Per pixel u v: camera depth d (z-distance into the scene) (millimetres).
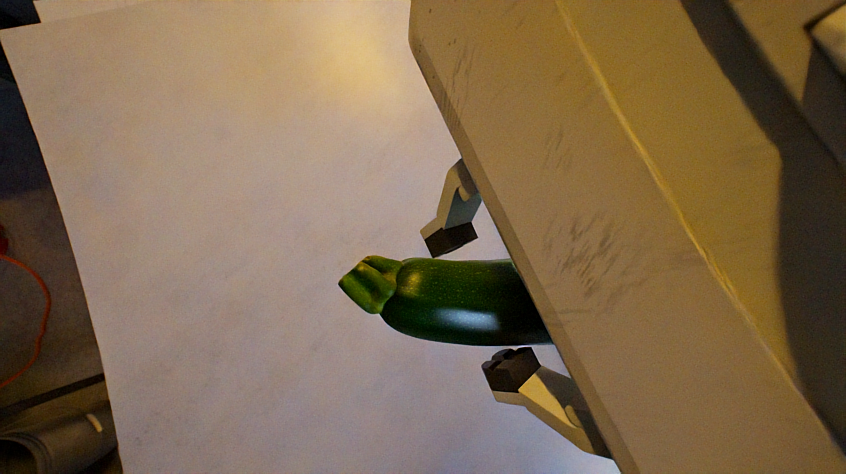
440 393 378
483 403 376
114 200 399
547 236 72
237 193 397
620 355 66
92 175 401
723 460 58
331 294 387
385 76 402
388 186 394
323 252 391
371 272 100
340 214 393
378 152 397
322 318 386
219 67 407
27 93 408
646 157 55
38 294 1274
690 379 58
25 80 409
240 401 382
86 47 411
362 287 103
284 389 382
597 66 58
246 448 379
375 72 403
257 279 390
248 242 393
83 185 401
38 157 1305
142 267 394
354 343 383
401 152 396
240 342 386
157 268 393
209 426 381
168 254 394
